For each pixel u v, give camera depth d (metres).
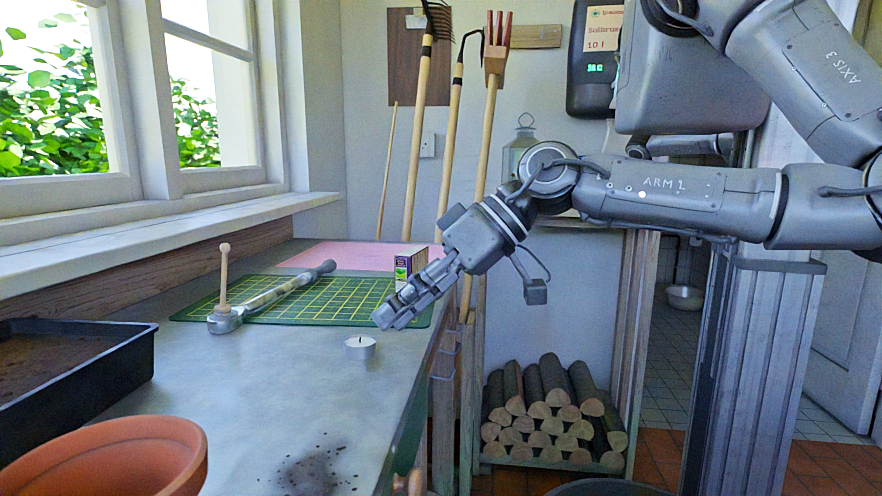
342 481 0.324
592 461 1.542
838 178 0.394
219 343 0.553
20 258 0.530
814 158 0.668
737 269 0.735
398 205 1.738
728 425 0.771
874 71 0.410
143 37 0.832
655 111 0.658
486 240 0.475
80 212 0.717
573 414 1.488
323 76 1.484
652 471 1.600
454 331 1.021
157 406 0.417
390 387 0.454
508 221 0.483
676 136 1.139
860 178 0.390
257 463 0.342
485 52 1.166
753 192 0.417
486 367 1.836
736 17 0.468
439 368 1.185
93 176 0.793
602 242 1.670
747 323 0.730
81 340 0.464
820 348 2.047
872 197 0.379
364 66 1.643
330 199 1.338
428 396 1.897
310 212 1.422
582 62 1.462
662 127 0.674
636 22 0.670
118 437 0.253
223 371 0.484
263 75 1.308
